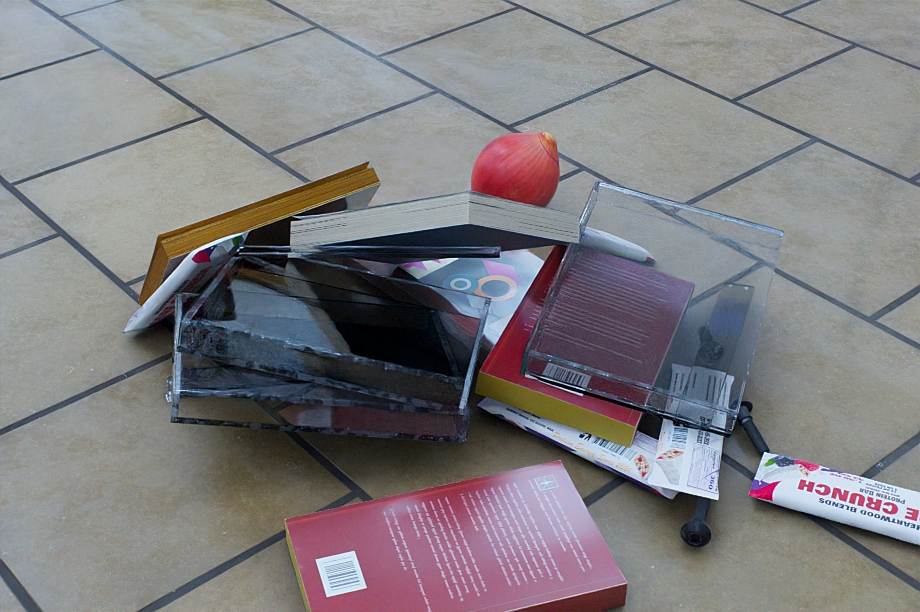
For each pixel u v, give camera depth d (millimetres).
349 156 1214
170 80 1340
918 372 958
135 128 1257
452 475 869
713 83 1338
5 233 1106
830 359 970
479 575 771
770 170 1195
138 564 804
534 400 876
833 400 932
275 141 1237
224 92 1319
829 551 814
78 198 1152
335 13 1478
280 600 781
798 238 1103
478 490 828
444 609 750
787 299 1032
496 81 1340
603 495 854
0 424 909
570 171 1193
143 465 876
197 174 1187
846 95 1317
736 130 1257
